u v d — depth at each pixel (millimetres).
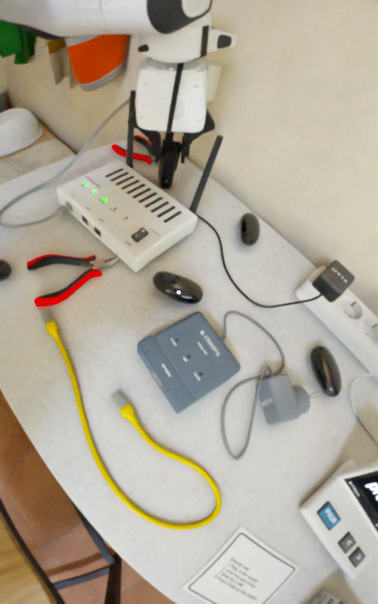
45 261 378
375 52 224
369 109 290
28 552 276
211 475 293
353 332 382
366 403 366
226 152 521
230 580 231
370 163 336
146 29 182
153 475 283
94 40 424
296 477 304
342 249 447
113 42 462
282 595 222
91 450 281
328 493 280
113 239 387
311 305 421
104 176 447
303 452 320
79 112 844
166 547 246
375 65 237
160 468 288
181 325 341
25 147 974
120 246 385
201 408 329
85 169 506
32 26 166
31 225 400
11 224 414
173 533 255
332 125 346
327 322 412
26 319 344
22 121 908
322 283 376
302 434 331
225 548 252
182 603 210
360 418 349
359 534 254
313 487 299
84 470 273
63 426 292
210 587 225
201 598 215
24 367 314
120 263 411
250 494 288
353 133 330
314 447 325
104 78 541
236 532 263
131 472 281
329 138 361
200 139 549
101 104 729
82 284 377
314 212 452
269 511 280
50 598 229
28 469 846
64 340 340
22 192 452
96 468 277
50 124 1075
